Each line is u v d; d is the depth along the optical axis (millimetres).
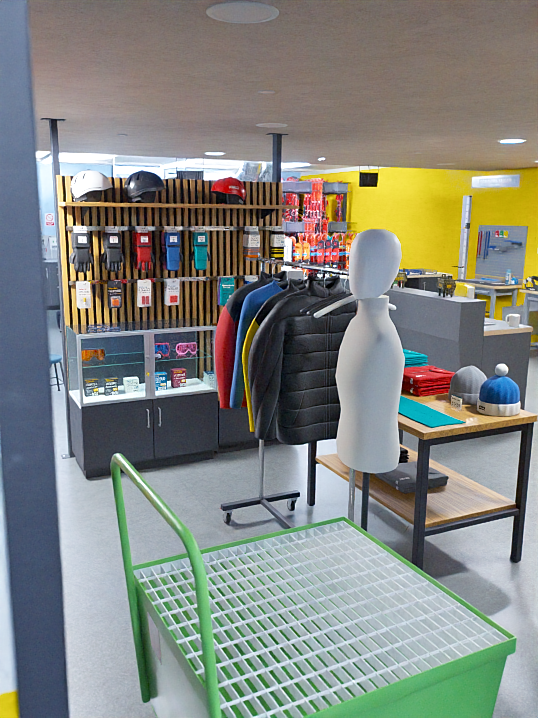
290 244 10764
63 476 4635
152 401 4656
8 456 681
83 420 4463
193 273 5072
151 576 2130
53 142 4519
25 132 630
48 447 696
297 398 3073
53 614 734
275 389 3030
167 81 3161
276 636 1826
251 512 4102
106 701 2523
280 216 5286
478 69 2851
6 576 712
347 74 2964
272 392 3028
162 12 2071
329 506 4196
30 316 663
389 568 2192
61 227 4608
